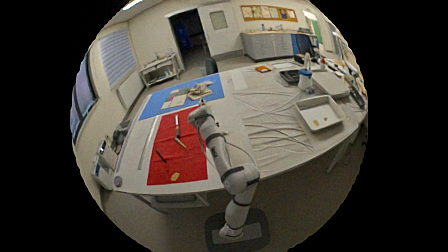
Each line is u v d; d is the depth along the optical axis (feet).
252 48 11.889
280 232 2.728
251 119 3.292
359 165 2.583
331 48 13.729
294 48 11.714
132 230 3.019
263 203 3.844
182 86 5.651
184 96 4.890
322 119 2.667
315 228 1.962
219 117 3.612
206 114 1.958
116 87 9.397
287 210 3.342
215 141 1.711
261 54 12.115
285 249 1.755
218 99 4.261
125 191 2.326
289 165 2.179
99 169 4.663
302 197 3.493
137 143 3.559
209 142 1.748
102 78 7.309
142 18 10.267
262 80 4.600
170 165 2.770
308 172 4.134
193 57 20.012
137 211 4.086
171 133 3.554
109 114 8.130
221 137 1.773
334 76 3.593
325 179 3.571
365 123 3.718
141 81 13.480
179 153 2.981
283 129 2.827
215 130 1.821
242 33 13.013
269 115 3.252
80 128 4.559
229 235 1.698
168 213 4.083
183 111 4.200
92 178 4.205
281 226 2.923
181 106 4.436
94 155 5.407
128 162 3.044
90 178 3.941
